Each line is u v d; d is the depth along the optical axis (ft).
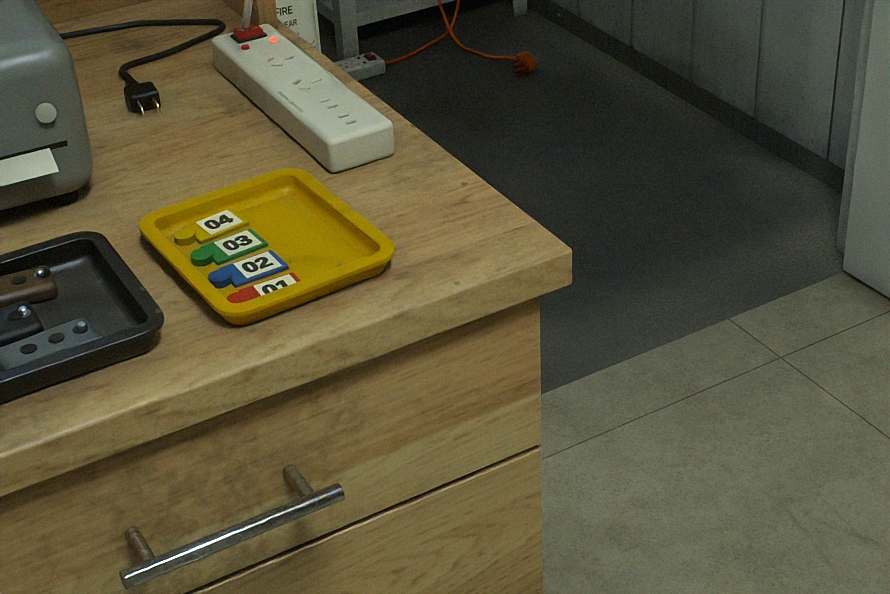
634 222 8.243
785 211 8.275
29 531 2.964
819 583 5.895
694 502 6.319
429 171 3.657
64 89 3.399
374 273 3.255
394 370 3.270
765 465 6.499
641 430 6.733
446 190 3.576
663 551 6.081
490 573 3.761
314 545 3.394
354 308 3.170
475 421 3.477
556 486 6.440
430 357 3.308
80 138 3.480
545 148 9.002
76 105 3.442
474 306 3.260
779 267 7.806
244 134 3.862
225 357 3.041
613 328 7.406
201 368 3.012
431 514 3.547
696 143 8.977
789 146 8.684
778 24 8.437
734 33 8.811
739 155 8.831
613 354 7.225
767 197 8.411
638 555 6.067
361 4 10.129
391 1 10.152
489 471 3.584
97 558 3.085
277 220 3.464
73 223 3.517
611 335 7.357
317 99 3.792
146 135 3.880
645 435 6.703
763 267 7.812
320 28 10.639
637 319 7.463
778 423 6.735
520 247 3.347
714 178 8.615
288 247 3.362
